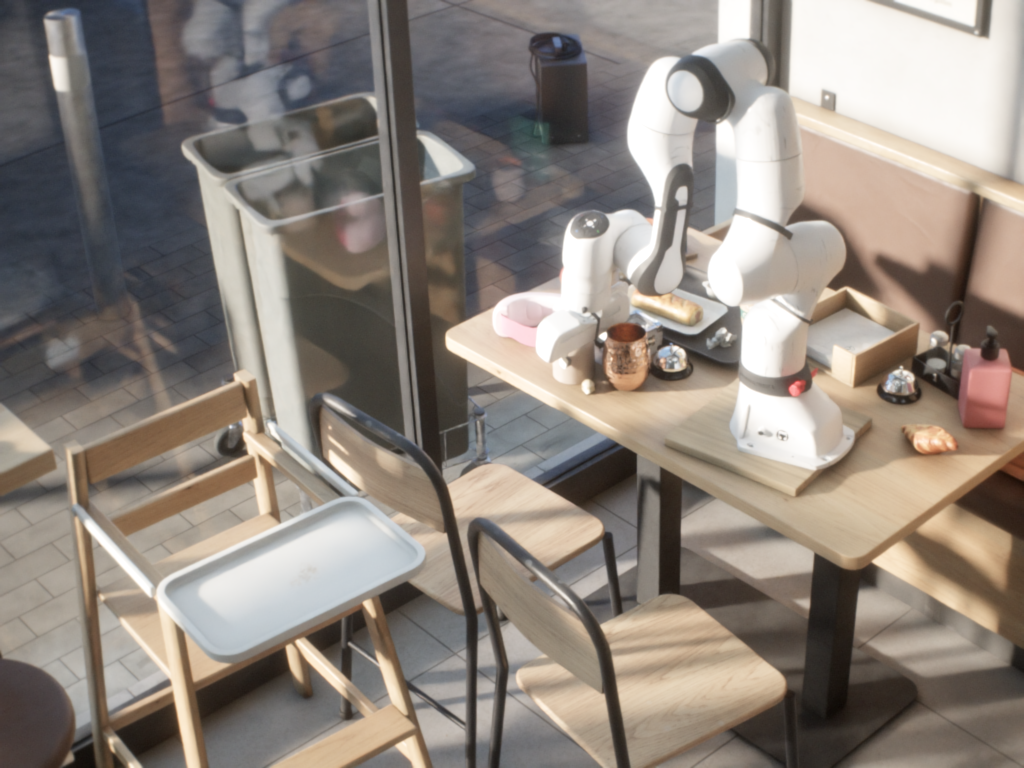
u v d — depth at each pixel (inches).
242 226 148.35
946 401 122.46
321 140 158.27
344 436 118.88
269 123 154.58
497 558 106.65
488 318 133.48
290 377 147.64
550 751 135.76
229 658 99.73
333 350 147.11
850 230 152.47
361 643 146.90
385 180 130.12
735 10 154.99
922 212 145.67
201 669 111.53
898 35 141.86
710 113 104.97
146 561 108.46
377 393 152.01
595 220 115.25
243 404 117.71
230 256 151.40
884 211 148.80
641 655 117.92
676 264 115.55
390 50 122.19
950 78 139.73
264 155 156.03
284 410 152.44
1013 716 137.29
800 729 136.34
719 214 169.24
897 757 134.02
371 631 118.40
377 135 159.37
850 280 154.46
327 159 147.22
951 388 122.60
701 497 162.83
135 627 115.13
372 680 143.04
